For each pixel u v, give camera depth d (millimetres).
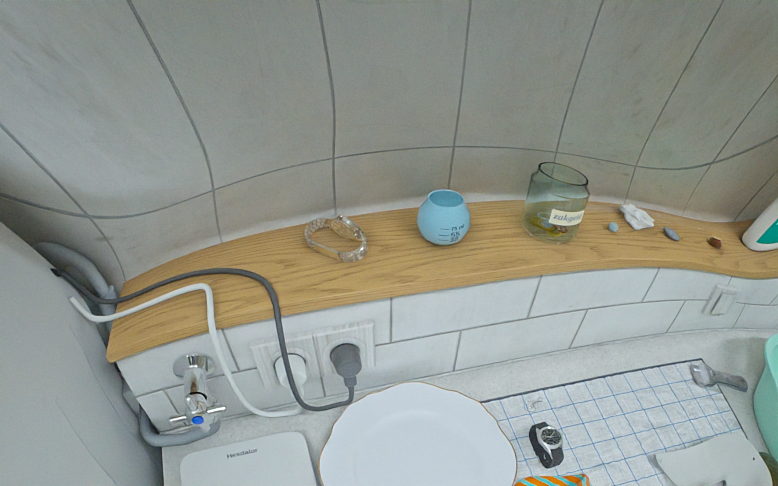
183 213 484
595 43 452
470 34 409
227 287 526
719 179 642
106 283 490
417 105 444
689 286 704
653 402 749
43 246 436
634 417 733
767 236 666
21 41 381
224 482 620
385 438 676
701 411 751
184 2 367
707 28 496
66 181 424
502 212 620
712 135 580
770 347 674
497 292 617
